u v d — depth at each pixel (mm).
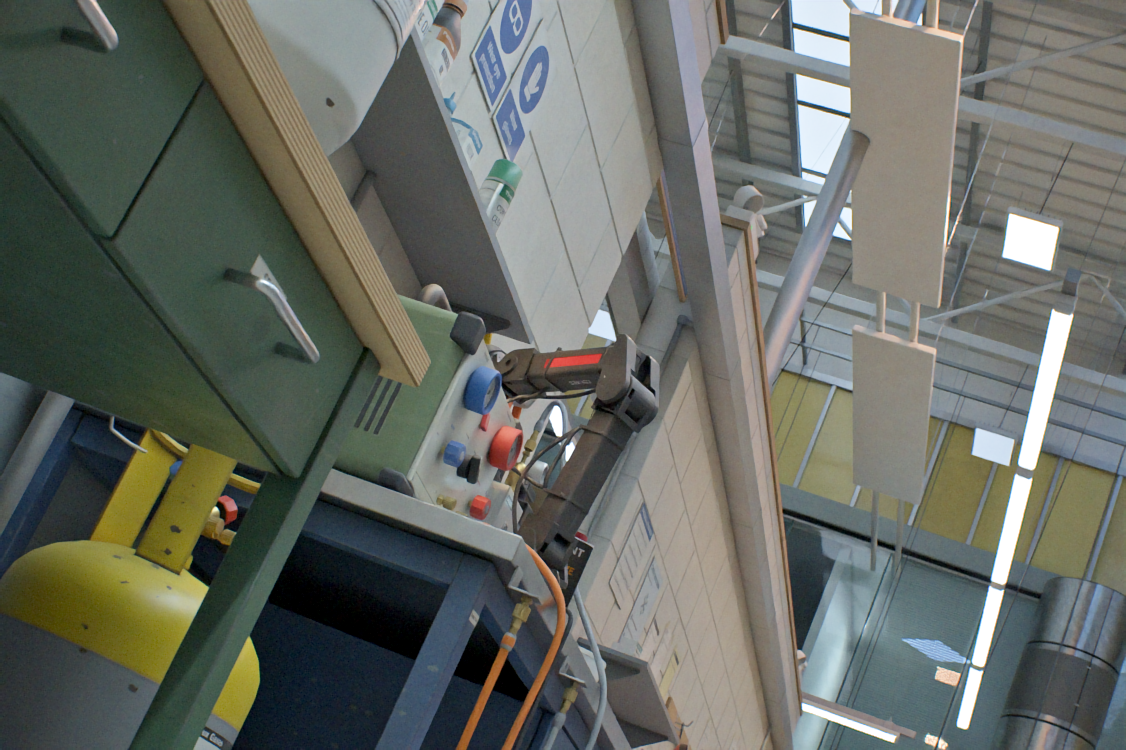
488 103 3487
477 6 3302
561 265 4242
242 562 1525
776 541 8685
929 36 8789
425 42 2841
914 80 9193
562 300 4332
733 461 6680
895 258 11032
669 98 4453
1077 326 17362
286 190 1338
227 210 1285
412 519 2139
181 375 1383
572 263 4316
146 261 1203
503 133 3612
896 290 11414
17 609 1739
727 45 12834
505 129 3615
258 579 1518
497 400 2471
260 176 1316
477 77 3408
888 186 10278
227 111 1249
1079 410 17325
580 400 18142
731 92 15658
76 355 1464
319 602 2879
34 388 2327
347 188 3030
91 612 1714
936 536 16865
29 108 1027
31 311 1396
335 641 2777
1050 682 15708
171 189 1204
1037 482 17070
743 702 9352
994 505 17038
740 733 9612
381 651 2759
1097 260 15999
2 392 2260
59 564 1755
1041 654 15911
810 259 9578
